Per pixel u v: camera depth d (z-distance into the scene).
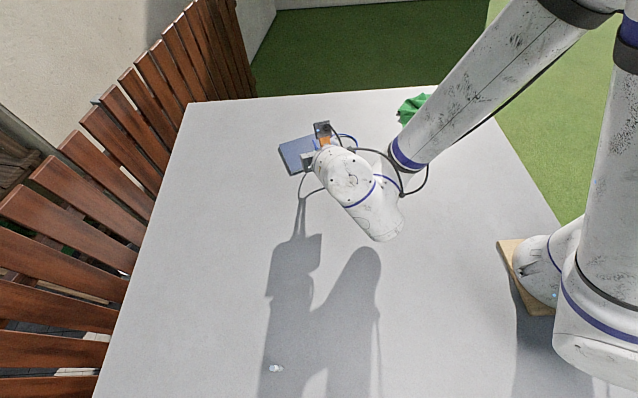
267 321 0.692
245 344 0.665
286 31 3.289
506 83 0.379
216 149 1.037
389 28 3.217
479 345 0.642
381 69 2.763
